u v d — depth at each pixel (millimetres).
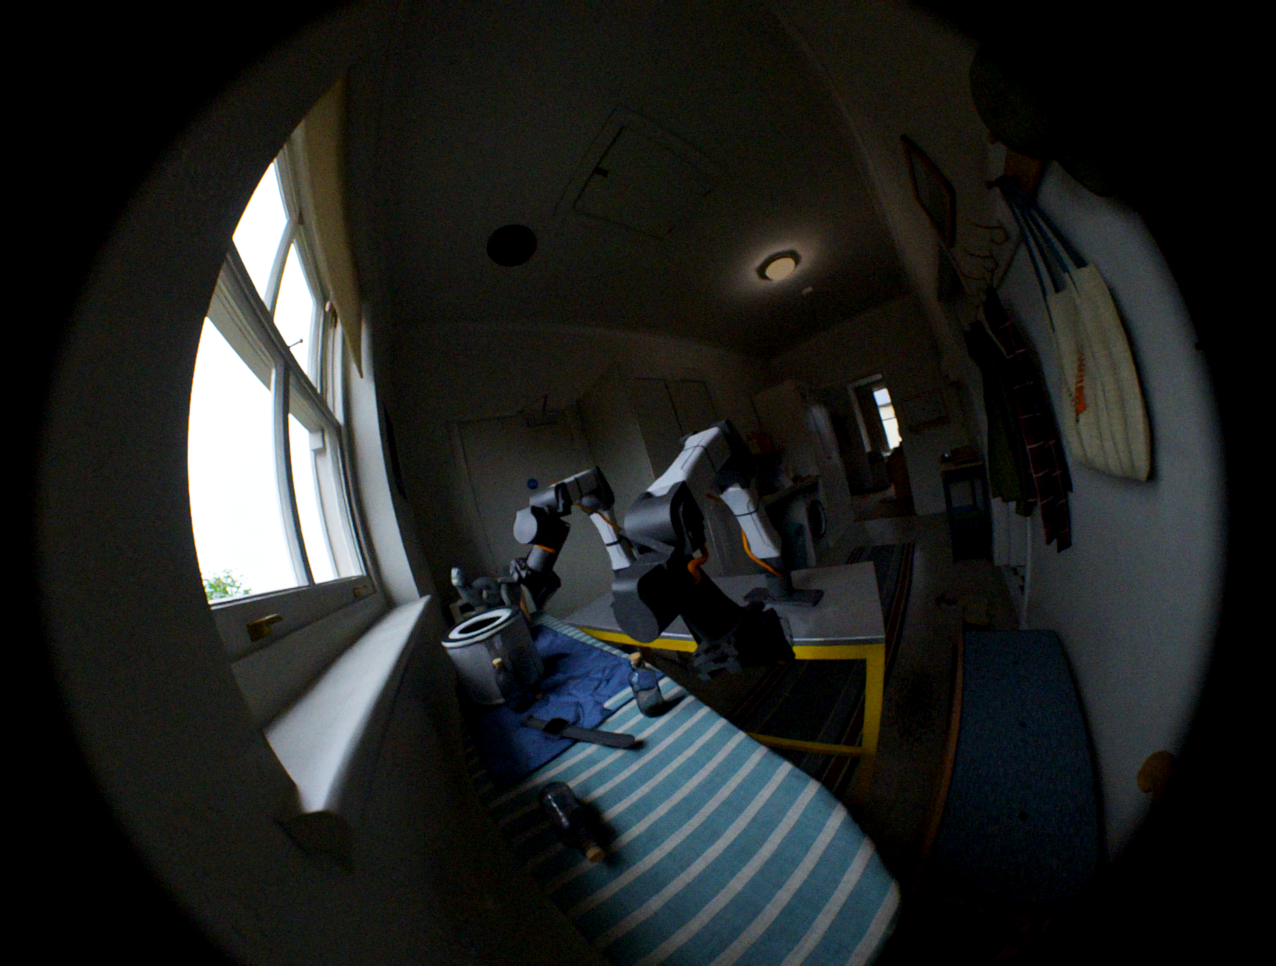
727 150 755
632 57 299
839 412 5653
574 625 933
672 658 1737
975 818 158
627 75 374
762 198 1073
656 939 89
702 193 1036
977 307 518
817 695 1174
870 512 3810
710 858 151
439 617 1136
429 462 1509
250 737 59
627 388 1614
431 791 240
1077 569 269
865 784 396
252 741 59
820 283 2014
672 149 747
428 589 1108
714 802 209
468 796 347
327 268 322
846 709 1003
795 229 1329
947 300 1057
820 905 80
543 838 199
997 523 1195
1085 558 234
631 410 1638
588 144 679
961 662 508
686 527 304
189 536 59
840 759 780
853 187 874
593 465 2123
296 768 85
